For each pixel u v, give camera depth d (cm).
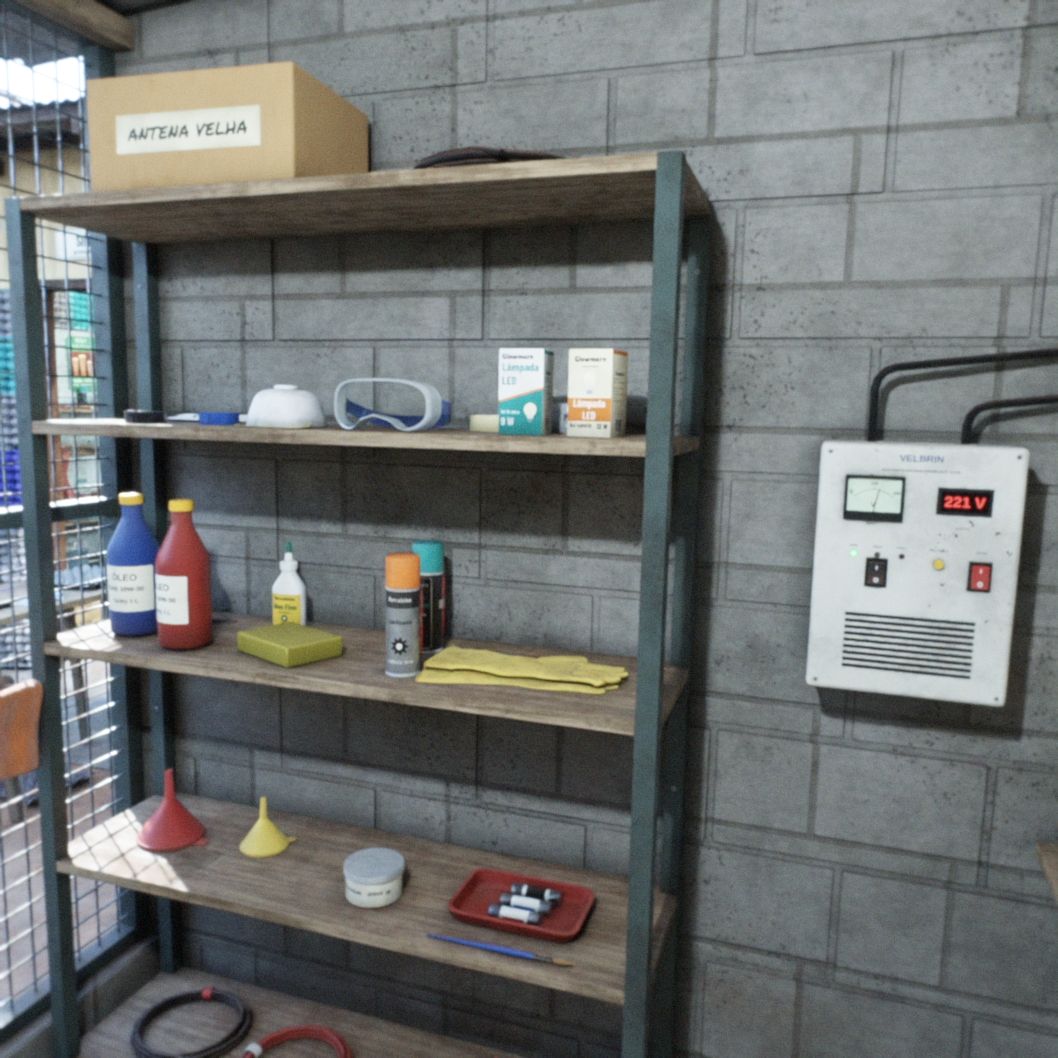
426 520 154.5
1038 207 119.6
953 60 120.7
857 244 127.2
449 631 155.8
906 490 117.6
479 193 119.8
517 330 144.8
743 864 144.0
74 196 133.3
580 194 119.2
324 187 120.0
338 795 167.2
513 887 142.0
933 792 133.1
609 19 134.4
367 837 162.0
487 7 140.3
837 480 120.2
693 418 134.5
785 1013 144.7
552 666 133.6
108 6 156.5
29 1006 158.3
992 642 116.6
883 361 127.9
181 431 132.4
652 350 108.6
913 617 119.3
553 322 142.7
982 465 114.3
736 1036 147.9
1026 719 127.9
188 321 164.7
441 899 142.2
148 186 130.8
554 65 137.9
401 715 160.9
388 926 134.6
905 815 134.8
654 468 110.4
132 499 148.9
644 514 111.5
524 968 125.3
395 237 149.6
